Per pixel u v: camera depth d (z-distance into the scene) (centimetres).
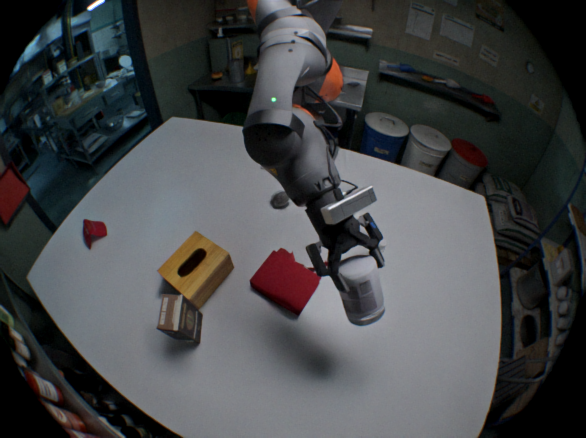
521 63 101.0
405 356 56.5
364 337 61.1
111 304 63.9
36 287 61.9
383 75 176.3
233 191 96.5
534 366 66.8
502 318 131.0
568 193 99.7
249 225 85.9
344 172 104.7
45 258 71.4
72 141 248.8
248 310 66.6
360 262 42.9
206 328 62.4
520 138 151.1
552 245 103.7
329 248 41.4
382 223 87.0
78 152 232.5
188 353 57.3
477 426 35.1
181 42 152.7
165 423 42.9
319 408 48.8
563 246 100.2
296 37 36.3
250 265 76.0
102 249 77.1
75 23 262.2
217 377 53.6
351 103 150.2
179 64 162.5
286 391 52.0
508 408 65.1
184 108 190.6
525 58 93.7
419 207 92.5
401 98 185.3
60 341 70.6
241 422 45.9
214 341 60.1
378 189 98.5
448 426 39.3
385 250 79.6
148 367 53.0
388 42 152.6
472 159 160.3
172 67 156.8
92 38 349.5
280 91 35.7
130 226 84.5
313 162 39.5
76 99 176.1
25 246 77.3
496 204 158.8
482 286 68.3
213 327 62.8
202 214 88.9
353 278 39.6
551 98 97.7
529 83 108.6
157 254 77.2
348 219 42.9
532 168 161.9
